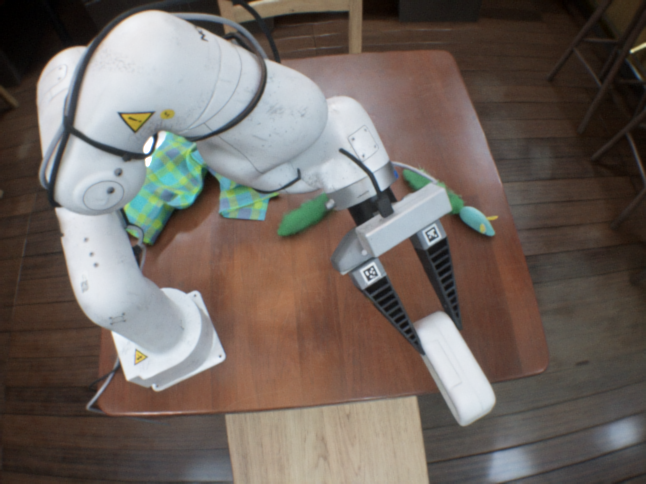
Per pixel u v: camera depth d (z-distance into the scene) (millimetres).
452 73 909
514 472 1223
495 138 1759
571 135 1765
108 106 243
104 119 248
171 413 635
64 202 285
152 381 605
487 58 1976
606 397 1297
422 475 843
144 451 1293
